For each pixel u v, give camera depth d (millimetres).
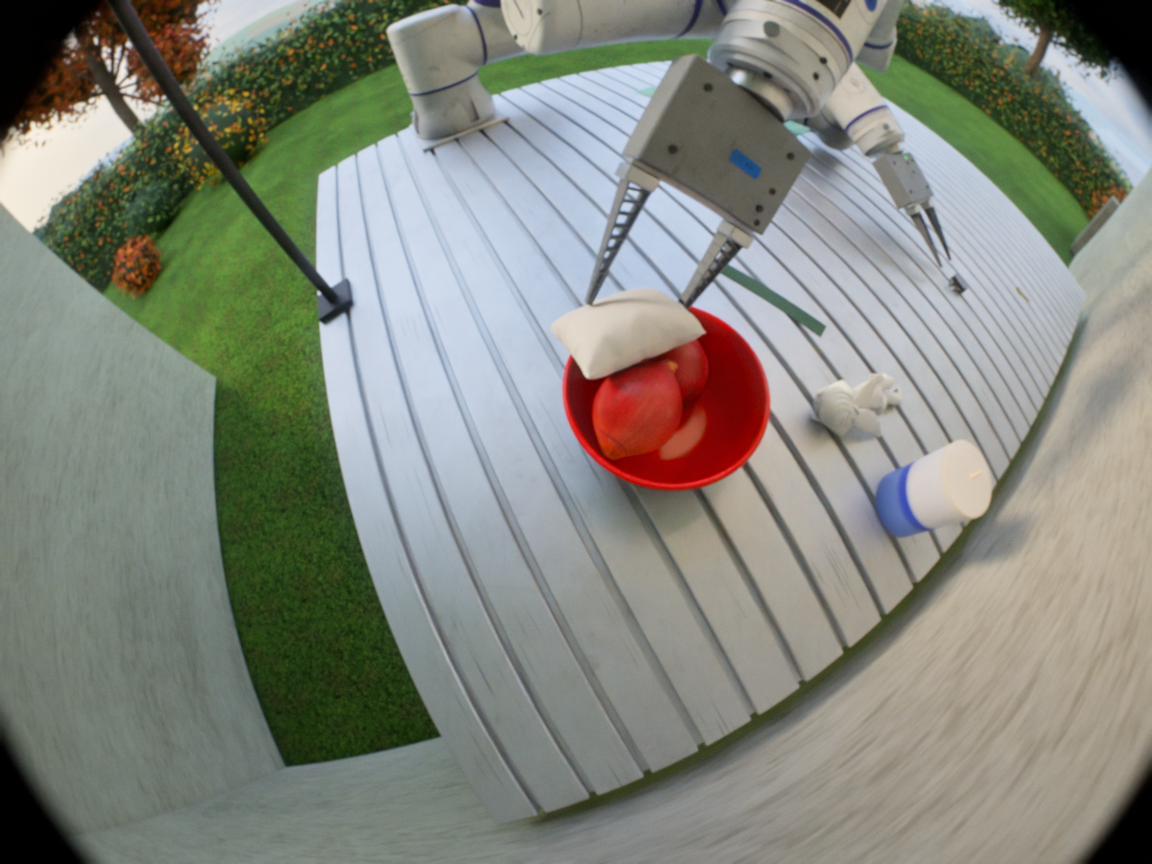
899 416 371
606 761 281
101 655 368
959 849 52
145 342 919
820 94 159
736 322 426
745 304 434
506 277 488
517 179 556
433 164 609
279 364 1386
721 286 450
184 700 585
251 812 376
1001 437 345
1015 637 154
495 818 260
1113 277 360
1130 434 132
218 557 1066
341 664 959
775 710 340
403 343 450
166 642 638
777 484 359
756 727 327
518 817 260
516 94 718
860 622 302
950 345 399
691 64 161
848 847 108
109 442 660
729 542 352
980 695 141
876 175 547
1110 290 353
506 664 320
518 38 200
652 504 363
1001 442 345
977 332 405
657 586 336
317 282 437
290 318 1480
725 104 184
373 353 450
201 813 315
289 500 1161
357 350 455
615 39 200
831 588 318
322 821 363
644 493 367
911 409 372
